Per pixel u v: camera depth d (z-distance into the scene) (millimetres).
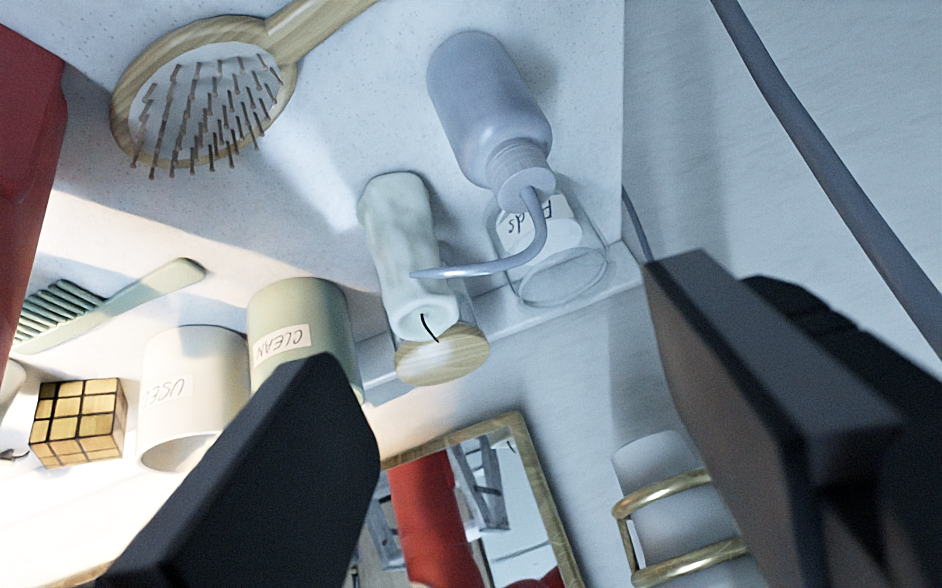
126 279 375
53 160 241
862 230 110
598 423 444
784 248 479
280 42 259
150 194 323
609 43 326
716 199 523
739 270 479
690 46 642
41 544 527
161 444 433
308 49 266
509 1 286
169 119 272
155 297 389
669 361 63
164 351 419
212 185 330
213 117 278
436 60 288
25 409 468
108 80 263
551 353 487
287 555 52
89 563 502
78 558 508
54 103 232
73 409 437
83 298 378
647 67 643
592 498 416
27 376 432
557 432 449
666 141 577
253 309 417
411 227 340
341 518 64
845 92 548
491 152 255
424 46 294
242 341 464
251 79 268
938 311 96
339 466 67
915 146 496
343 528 64
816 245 472
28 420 483
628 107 617
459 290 407
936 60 539
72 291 363
